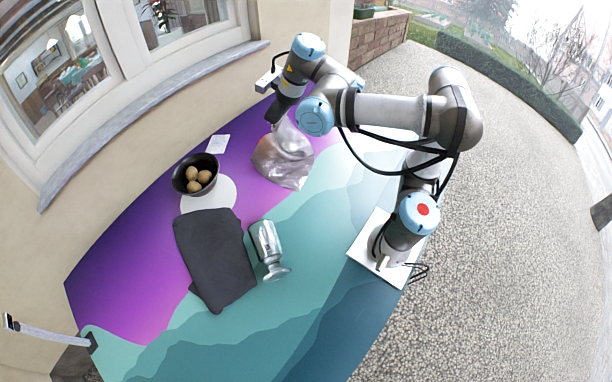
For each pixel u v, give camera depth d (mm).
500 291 1013
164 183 687
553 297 839
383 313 454
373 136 320
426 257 1227
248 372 375
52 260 422
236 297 469
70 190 451
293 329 441
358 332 432
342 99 290
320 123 307
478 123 205
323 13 1007
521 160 1764
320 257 545
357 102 287
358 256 534
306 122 317
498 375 655
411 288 1121
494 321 900
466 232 1307
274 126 602
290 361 395
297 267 531
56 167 412
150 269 508
